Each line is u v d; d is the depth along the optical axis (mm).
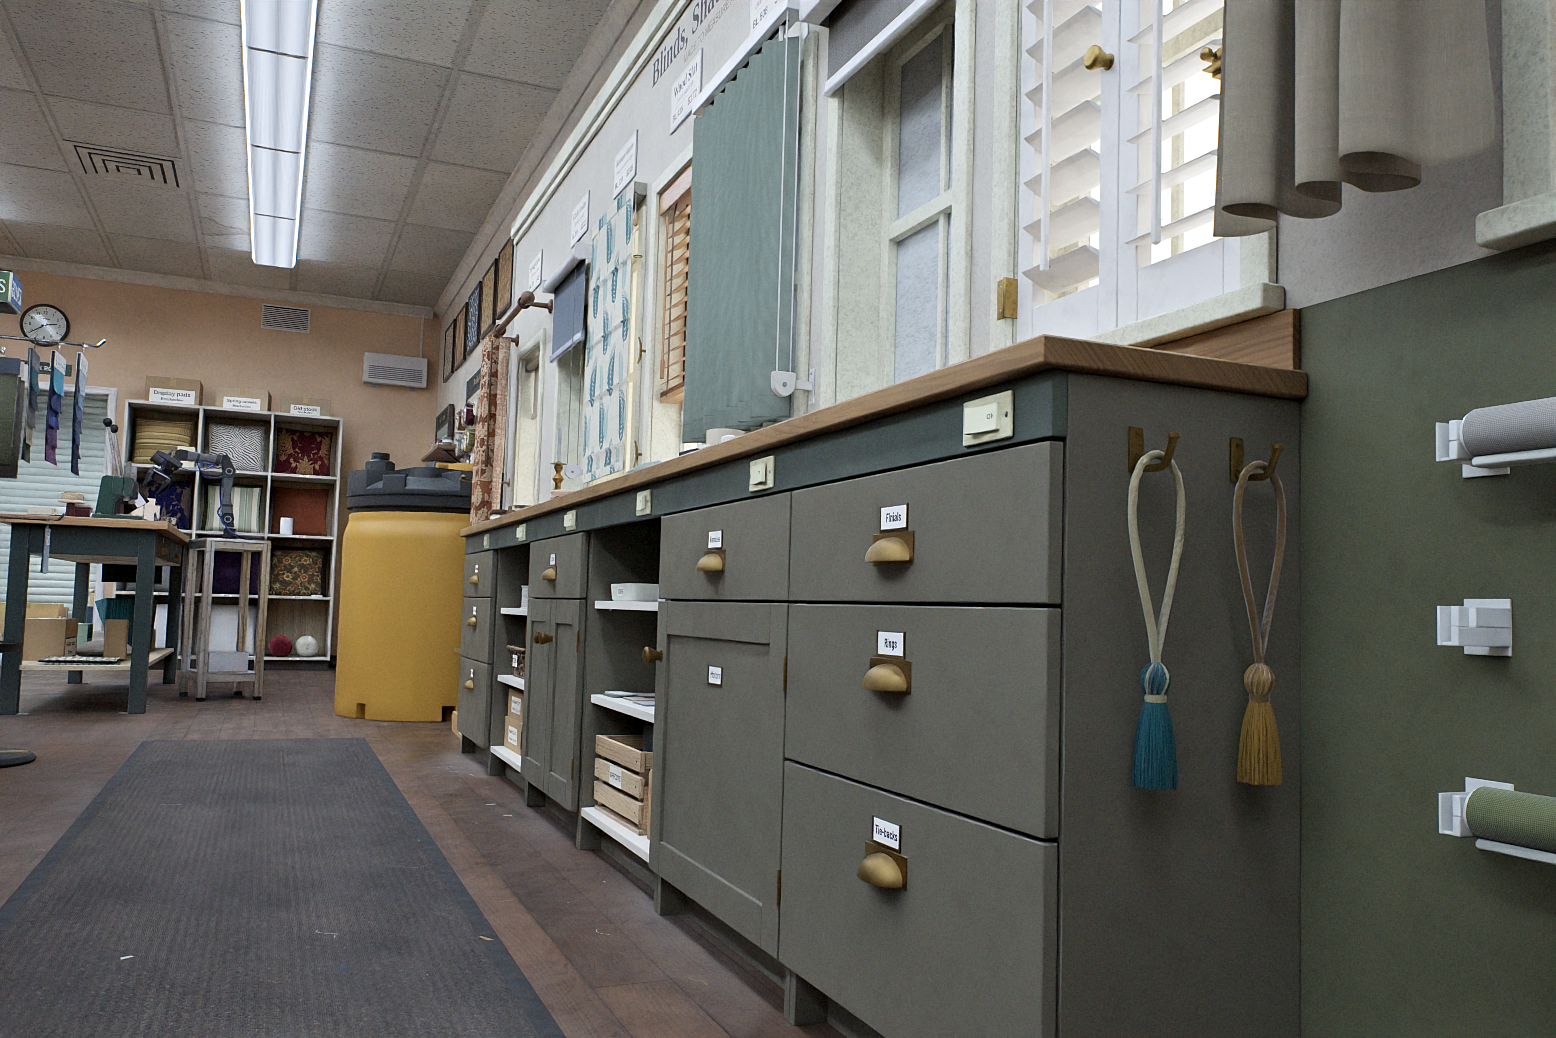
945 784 1270
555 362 4705
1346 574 1197
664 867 2121
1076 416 1144
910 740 1343
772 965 1834
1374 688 1159
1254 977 1197
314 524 9346
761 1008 1703
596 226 4017
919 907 1306
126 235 8127
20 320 8739
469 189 7026
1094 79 1649
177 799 3247
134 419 9019
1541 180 1017
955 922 1238
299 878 2382
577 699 2792
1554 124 1015
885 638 1409
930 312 2216
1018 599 1165
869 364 2349
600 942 2011
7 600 5327
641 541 2852
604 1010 1675
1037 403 1154
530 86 5590
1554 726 996
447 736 4971
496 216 7375
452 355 9039
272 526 9265
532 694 3268
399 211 7463
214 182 7034
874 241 2368
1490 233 1035
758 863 1746
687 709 2073
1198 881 1175
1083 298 1621
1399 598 1139
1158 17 1454
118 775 3651
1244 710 1210
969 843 1221
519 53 5264
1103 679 1141
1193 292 1426
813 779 1572
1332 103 1065
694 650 2056
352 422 9665
